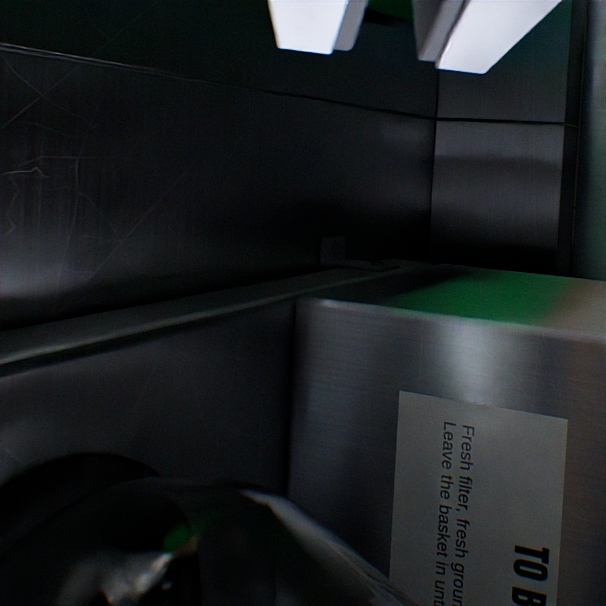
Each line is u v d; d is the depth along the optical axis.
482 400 0.371
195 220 0.411
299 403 0.406
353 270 0.505
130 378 0.311
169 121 0.390
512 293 0.451
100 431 0.299
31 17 0.318
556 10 0.626
